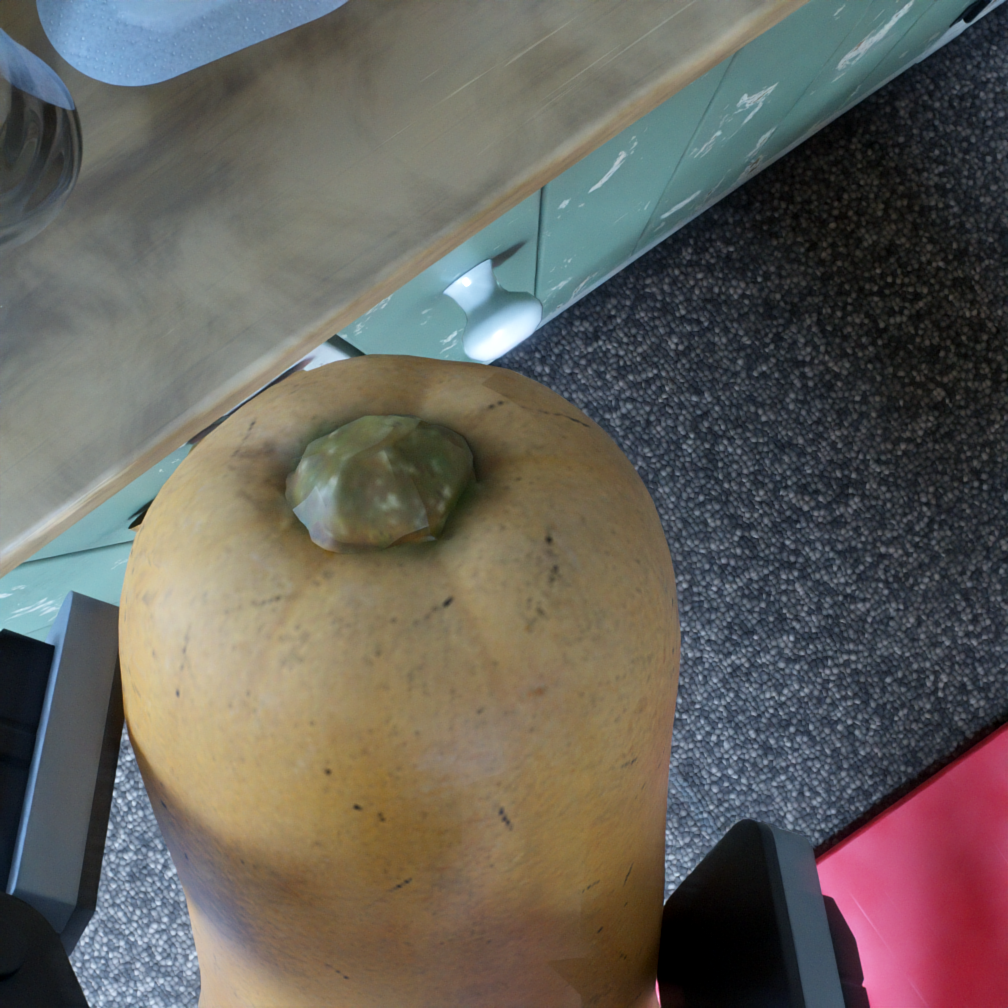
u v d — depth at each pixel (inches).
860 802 47.43
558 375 47.24
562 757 5.53
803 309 47.18
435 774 5.38
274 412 5.82
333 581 5.37
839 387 47.22
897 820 46.95
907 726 47.39
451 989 6.20
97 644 6.30
